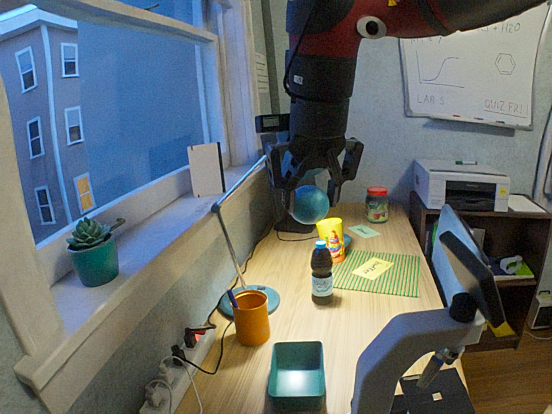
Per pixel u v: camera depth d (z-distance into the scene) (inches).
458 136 55.44
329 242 40.21
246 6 43.05
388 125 58.23
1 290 10.80
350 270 39.26
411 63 51.73
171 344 27.63
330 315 31.80
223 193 36.55
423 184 52.21
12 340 11.67
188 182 38.93
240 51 45.30
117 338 19.73
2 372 10.77
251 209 50.52
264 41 56.01
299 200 18.88
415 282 35.12
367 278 37.14
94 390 17.46
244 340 28.53
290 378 24.49
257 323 27.78
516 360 53.61
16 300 11.82
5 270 11.23
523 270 52.82
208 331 28.89
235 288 36.64
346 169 18.88
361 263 40.61
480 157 55.76
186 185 38.46
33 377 11.00
